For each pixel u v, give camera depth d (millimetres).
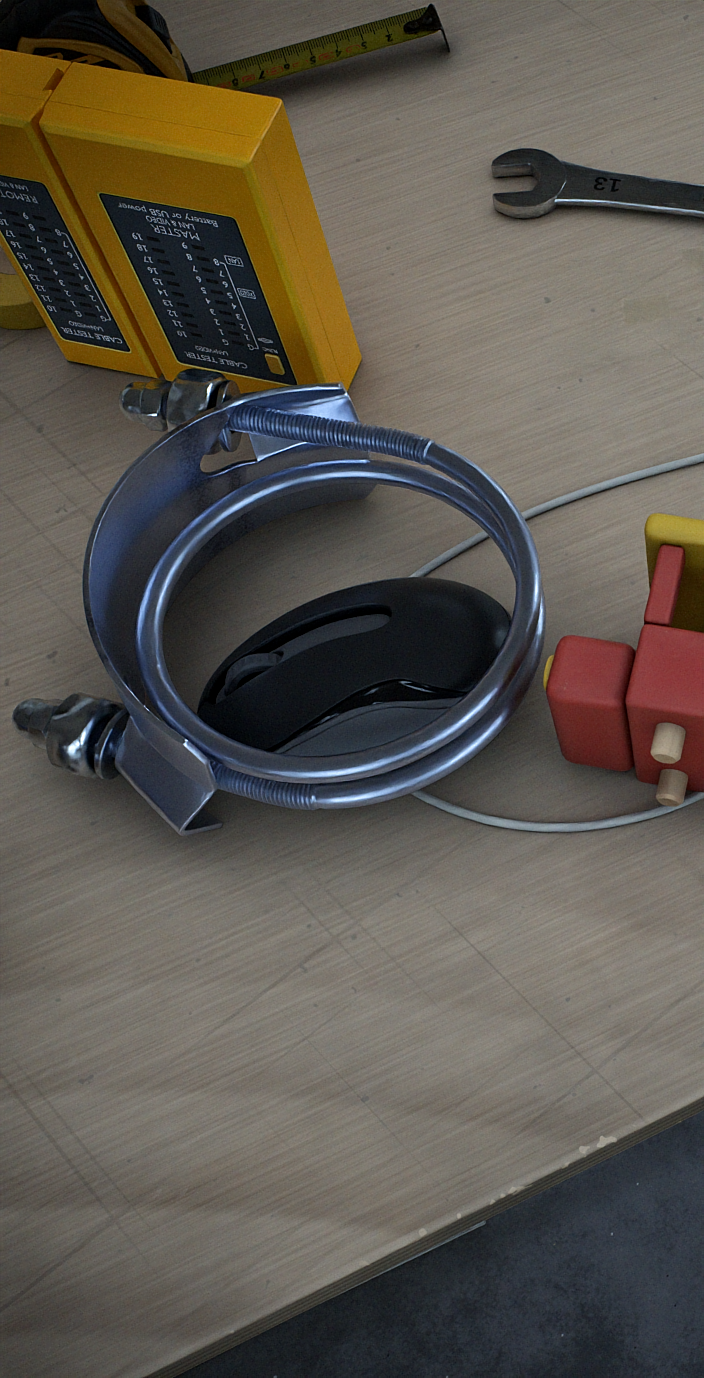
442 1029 383
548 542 452
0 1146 369
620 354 486
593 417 474
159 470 403
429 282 500
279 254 410
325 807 387
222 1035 382
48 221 421
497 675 384
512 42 555
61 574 446
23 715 398
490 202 517
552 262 504
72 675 430
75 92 392
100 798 413
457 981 389
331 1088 376
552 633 437
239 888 400
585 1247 1120
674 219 514
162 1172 366
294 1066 378
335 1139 370
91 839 407
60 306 456
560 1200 1136
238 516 425
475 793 414
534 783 415
